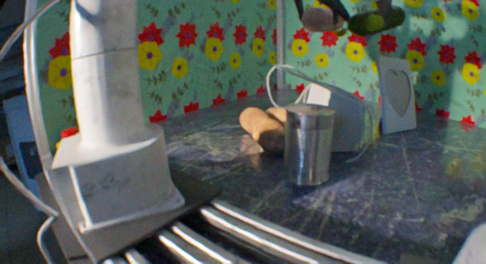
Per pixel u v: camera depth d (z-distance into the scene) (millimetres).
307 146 365
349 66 992
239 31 918
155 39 651
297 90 1167
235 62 943
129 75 235
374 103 944
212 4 779
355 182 389
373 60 919
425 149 503
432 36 724
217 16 812
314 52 1067
